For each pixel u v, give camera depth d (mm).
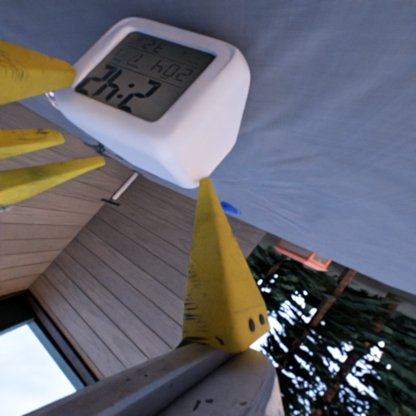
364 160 96
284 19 54
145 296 1003
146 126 59
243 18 58
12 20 120
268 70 71
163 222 1130
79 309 1090
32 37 129
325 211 203
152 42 67
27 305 1212
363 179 112
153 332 923
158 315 944
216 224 79
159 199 1200
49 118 520
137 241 1137
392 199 119
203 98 59
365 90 62
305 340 4354
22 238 988
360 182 117
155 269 1038
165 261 1037
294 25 54
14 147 73
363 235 225
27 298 1210
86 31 98
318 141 98
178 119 58
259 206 353
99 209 1323
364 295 5024
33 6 98
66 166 118
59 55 137
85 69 65
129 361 908
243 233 964
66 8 88
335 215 201
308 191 170
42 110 435
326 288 5156
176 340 879
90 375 921
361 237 237
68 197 1052
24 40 139
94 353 972
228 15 59
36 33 122
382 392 5226
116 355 936
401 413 4706
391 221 151
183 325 57
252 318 56
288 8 51
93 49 66
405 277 372
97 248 1209
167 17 69
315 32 53
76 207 1145
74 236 1296
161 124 58
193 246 79
